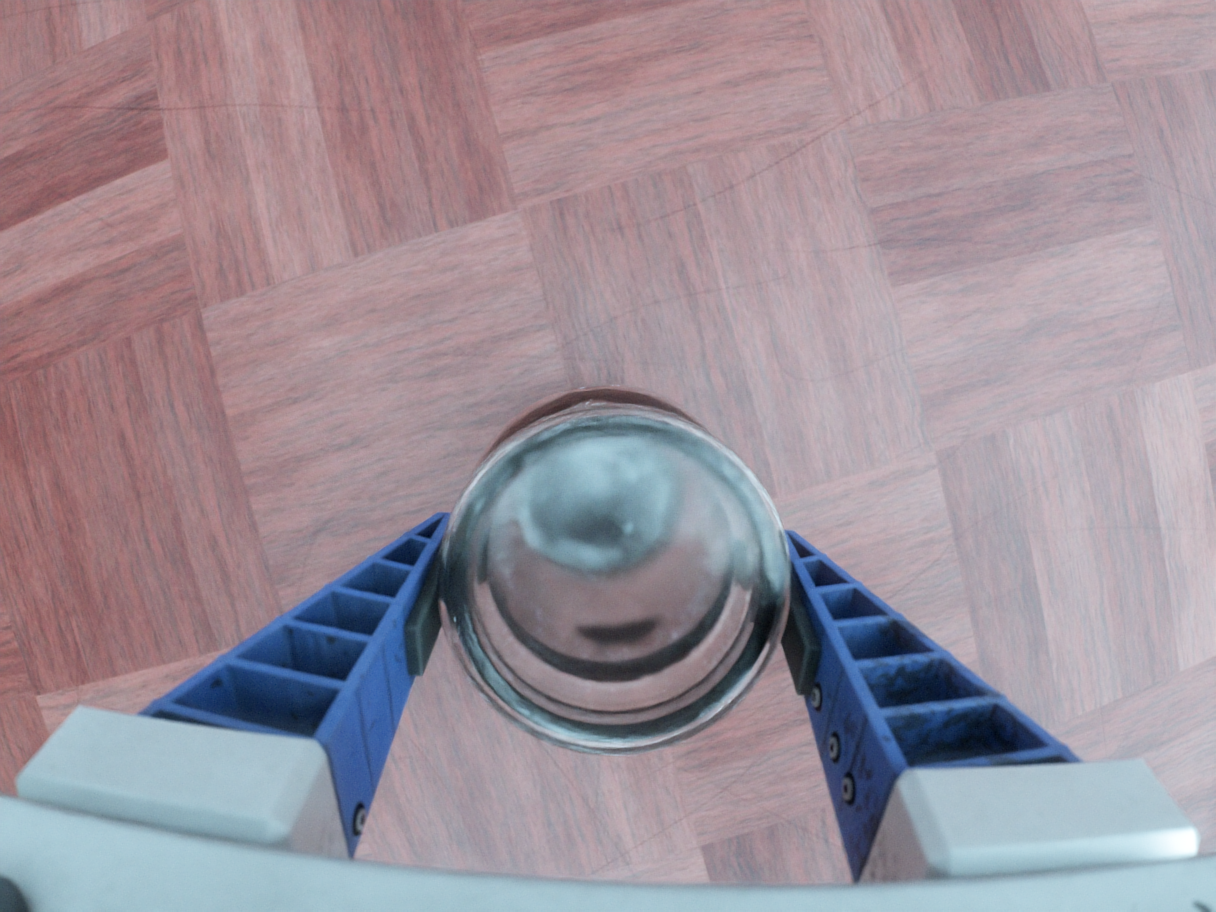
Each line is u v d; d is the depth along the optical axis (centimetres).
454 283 21.2
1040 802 5.6
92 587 21.3
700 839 22.4
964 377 21.9
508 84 21.0
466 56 20.9
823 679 8.8
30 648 21.4
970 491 22.1
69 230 20.7
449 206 21.1
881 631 9.2
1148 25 21.5
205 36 20.6
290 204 21.0
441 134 21.0
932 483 22.0
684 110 21.2
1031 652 22.4
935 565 22.1
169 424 21.2
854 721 7.6
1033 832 5.3
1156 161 21.7
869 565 22.1
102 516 21.2
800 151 21.4
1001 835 5.3
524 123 21.1
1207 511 22.4
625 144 21.2
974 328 21.8
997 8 21.3
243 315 21.1
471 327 21.3
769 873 22.5
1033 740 6.9
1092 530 22.3
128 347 21.0
